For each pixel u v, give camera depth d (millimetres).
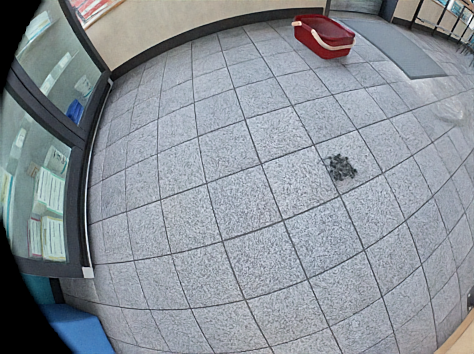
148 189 538
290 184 554
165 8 689
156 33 814
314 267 441
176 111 696
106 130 674
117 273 375
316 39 744
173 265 428
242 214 513
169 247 456
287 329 349
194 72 818
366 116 676
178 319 338
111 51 693
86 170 512
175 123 666
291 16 1121
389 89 764
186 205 520
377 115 681
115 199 511
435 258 406
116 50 716
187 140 630
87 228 433
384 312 346
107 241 428
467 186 519
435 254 413
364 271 425
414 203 510
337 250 461
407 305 342
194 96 732
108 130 673
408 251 436
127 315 294
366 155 597
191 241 469
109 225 459
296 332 342
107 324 228
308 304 388
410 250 437
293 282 422
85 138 504
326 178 562
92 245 403
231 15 964
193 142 623
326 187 548
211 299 389
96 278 334
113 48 686
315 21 905
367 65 849
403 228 475
